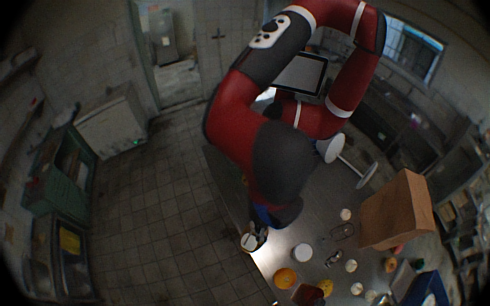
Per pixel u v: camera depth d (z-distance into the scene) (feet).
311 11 0.727
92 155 5.098
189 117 7.709
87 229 3.338
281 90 1.824
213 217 4.563
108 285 2.283
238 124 0.664
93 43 3.155
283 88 1.808
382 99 5.422
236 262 3.691
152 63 14.088
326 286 1.377
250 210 0.931
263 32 0.751
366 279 1.350
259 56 0.745
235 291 3.106
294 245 1.844
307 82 1.653
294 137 0.552
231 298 2.953
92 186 4.605
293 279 1.388
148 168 5.566
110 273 2.618
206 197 4.996
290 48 0.779
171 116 7.770
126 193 4.725
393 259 1.373
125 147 5.805
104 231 3.546
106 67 4.330
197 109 8.177
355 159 6.281
